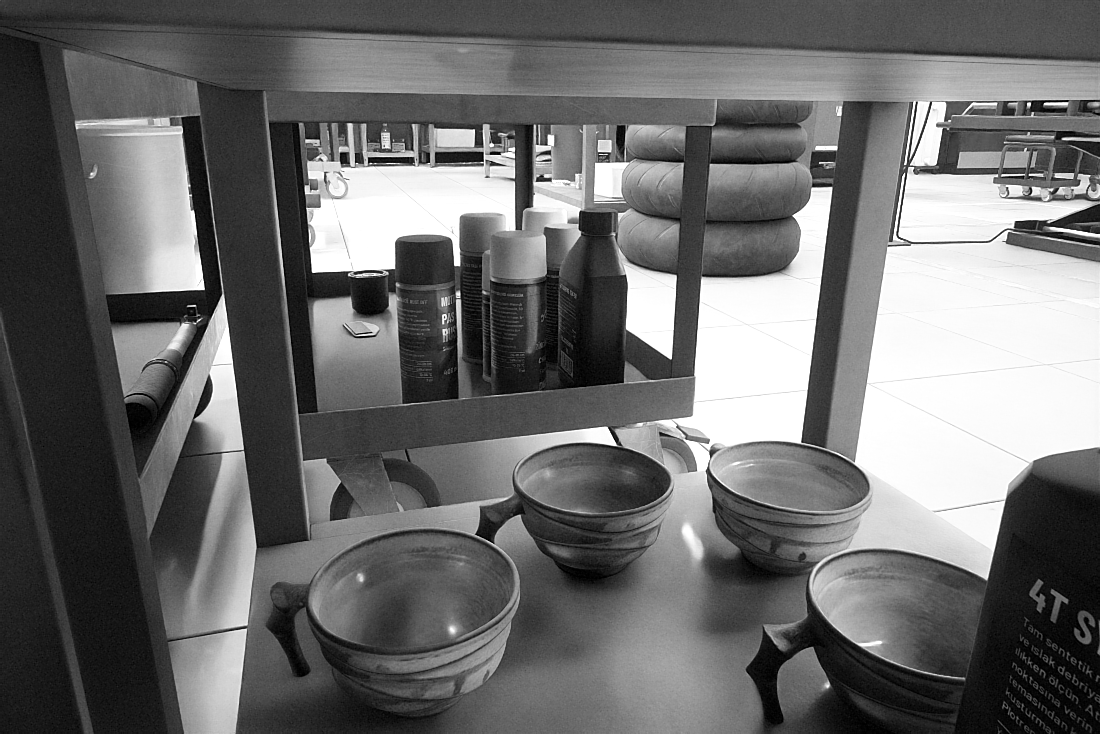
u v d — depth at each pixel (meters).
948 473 1.121
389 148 7.141
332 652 0.393
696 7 0.131
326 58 0.176
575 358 0.906
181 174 1.446
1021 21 0.150
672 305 2.078
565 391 0.830
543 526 0.533
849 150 0.672
